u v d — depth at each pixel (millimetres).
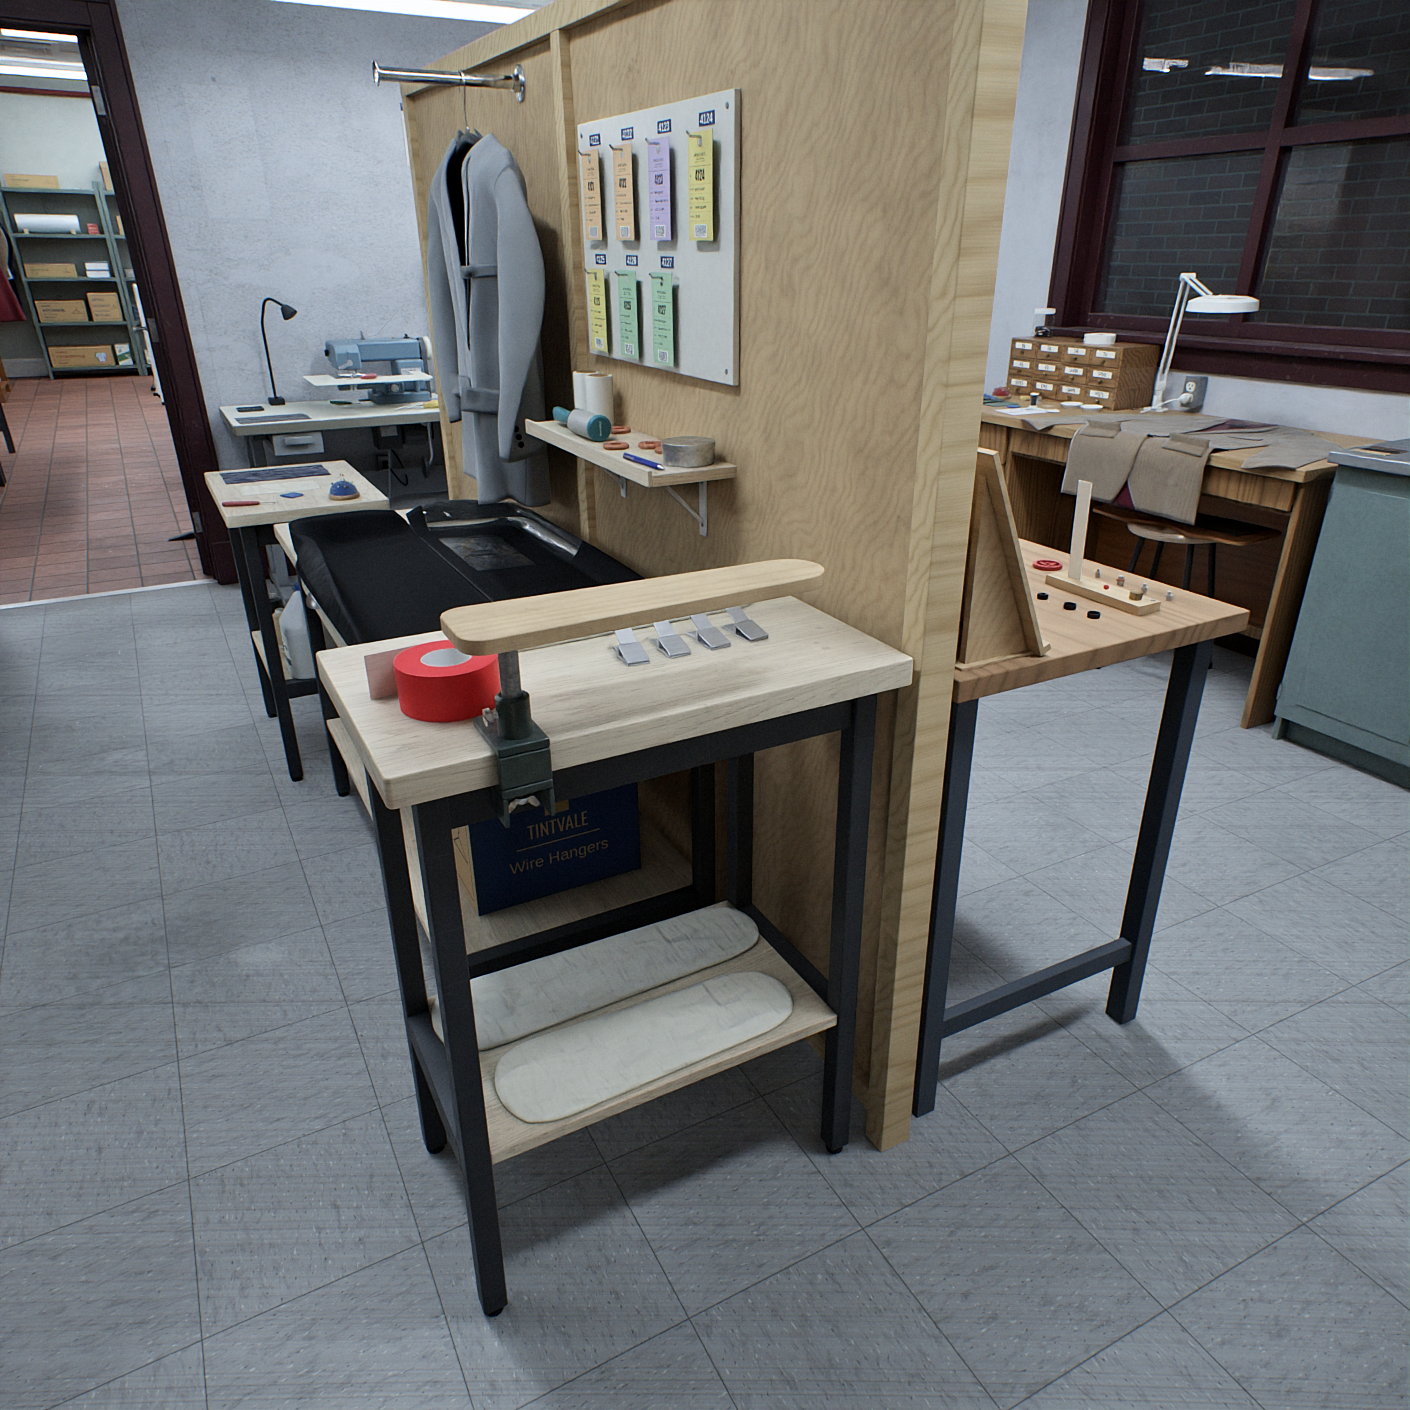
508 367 2176
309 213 4310
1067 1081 1901
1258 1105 1853
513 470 2367
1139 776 2955
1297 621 3138
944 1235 1615
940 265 1206
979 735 3203
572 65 2004
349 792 2908
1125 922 1967
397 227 4479
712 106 1579
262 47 4049
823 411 1503
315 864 2576
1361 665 2866
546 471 2390
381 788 1106
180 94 3984
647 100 1776
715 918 1846
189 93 3995
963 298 1202
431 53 4313
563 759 1174
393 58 4257
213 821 2772
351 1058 1969
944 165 1171
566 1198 1679
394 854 1515
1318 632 2952
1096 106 3905
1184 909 2378
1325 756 3059
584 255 2134
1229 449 3135
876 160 1299
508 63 2281
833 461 1505
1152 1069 1929
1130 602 1679
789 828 1852
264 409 4320
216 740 3217
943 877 1617
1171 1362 1442
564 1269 1567
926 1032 1744
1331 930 2308
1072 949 2247
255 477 3000
